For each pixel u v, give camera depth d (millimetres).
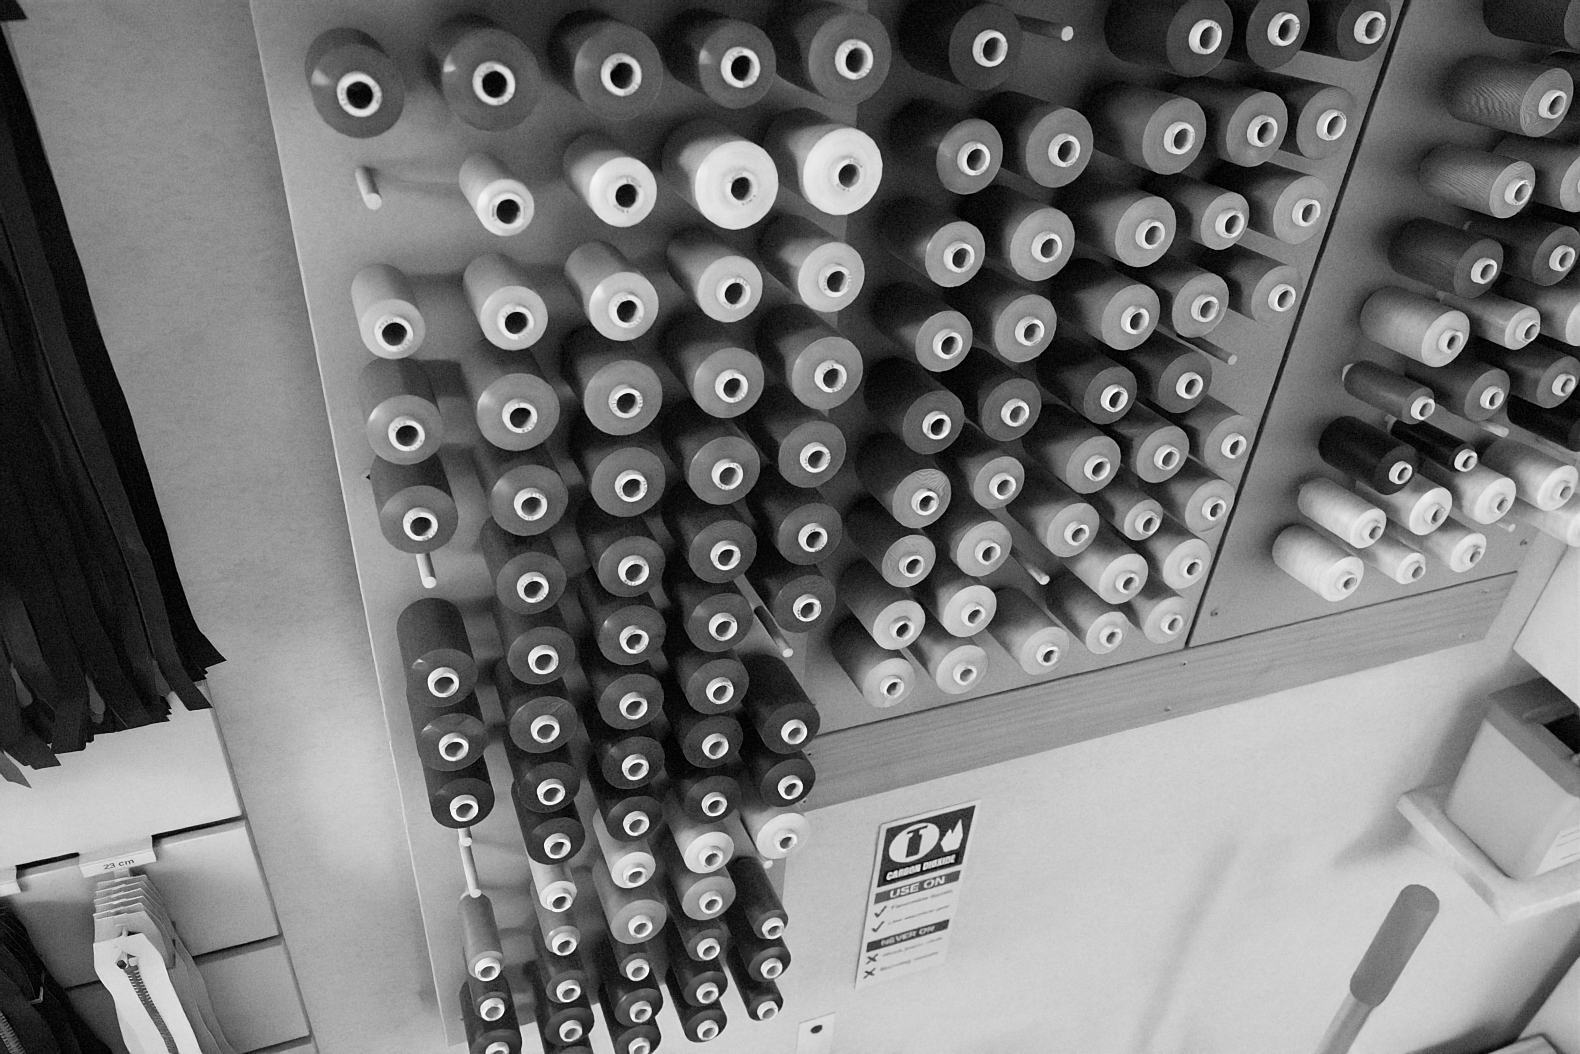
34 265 442
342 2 439
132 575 528
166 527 577
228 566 600
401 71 459
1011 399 604
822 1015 1045
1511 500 803
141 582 530
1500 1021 1666
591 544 564
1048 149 530
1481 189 640
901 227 561
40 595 511
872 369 640
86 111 466
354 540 570
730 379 530
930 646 717
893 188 582
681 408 568
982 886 1011
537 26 466
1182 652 879
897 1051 1128
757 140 523
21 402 475
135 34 457
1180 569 727
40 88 456
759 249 553
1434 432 769
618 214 456
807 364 525
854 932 985
